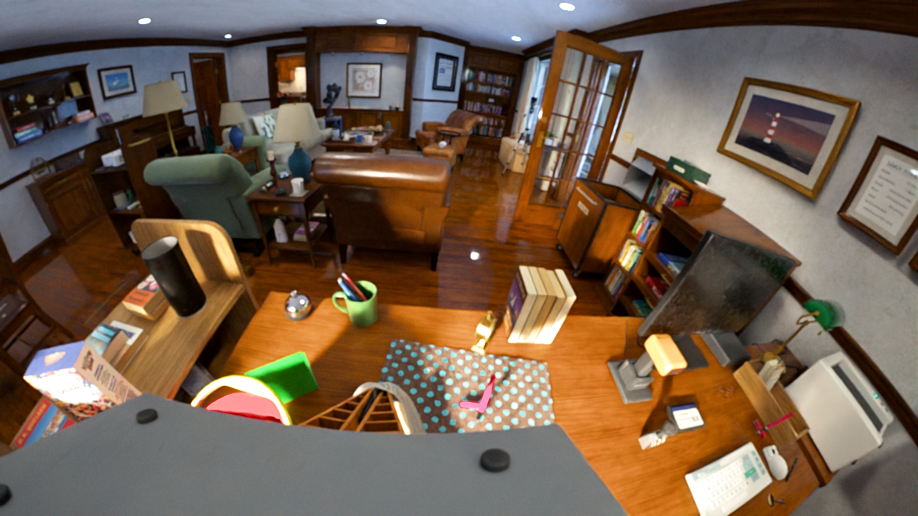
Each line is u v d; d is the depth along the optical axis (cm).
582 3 175.9
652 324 58.3
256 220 180.0
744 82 94.0
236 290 63.8
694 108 139.2
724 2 84.4
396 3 257.1
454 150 383.3
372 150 326.3
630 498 38.7
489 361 63.9
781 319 84.9
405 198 164.4
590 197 203.8
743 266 48.2
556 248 269.7
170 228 53.1
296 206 161.4
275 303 68.0
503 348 68.1
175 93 130.3
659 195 154.2
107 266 146.4
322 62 438.3
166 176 122.7
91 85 144.4
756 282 52.5
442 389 56.3
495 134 673.4
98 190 119.9
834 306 45.2
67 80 108.5
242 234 184.8
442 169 141.9
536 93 508.6
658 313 55.9
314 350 59.0
